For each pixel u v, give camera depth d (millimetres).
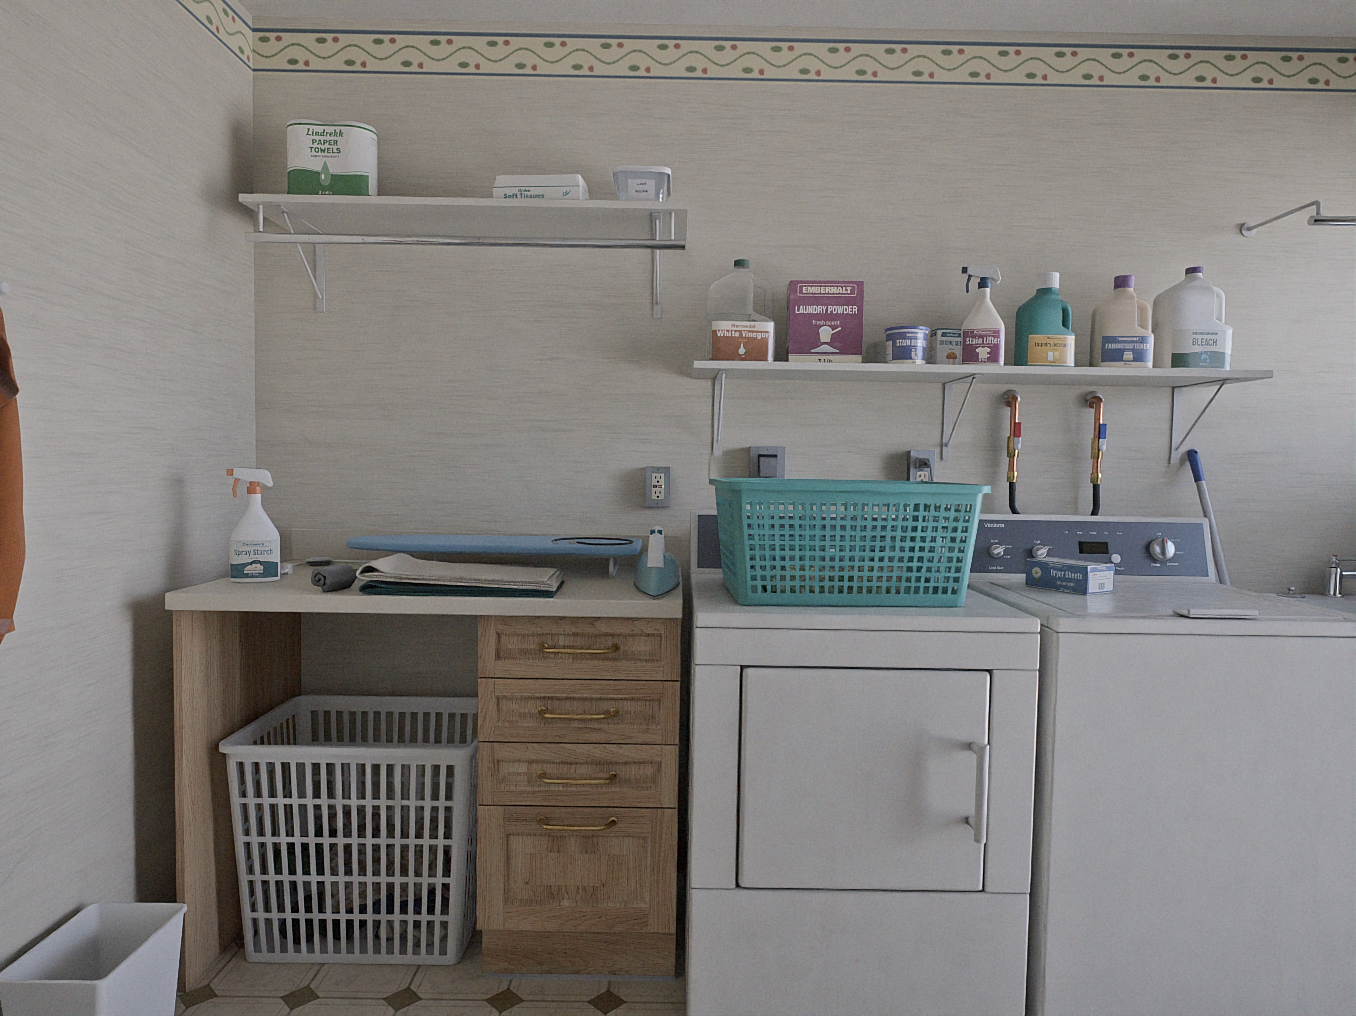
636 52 2405
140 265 1919
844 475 2468
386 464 2463
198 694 1951
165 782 2047
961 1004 1729
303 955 2033
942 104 2415
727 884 1715
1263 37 2409
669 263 2436
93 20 1753
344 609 1848
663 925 1923
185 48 2079
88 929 1725
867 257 2437
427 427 2457
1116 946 1734
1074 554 2289
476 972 2016
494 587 1886
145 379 1944
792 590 1824
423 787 2511
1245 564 2485
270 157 2417
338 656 2491
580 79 2408
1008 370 2175
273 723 2231
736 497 1747
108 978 1499
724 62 2407
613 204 2131
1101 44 2408
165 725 2044
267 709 2285
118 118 1836
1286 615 1770
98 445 1790
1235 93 2416
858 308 2290
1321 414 2464
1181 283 2302
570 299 2440
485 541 2236
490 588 1870
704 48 2405
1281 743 1714
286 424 2456
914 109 2416
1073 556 2288
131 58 1876
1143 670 1705
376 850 2135
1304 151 2425
